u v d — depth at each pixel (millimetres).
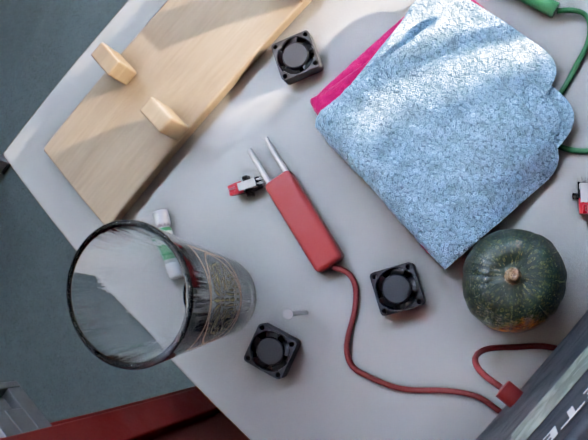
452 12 541
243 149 544
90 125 539
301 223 515
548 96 537
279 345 493
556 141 528
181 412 581
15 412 386
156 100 513
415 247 523
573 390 298
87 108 543
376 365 502
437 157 513
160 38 557
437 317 510
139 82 547
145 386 1341
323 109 518
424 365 501
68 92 560
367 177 510
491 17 549
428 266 519
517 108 521
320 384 498
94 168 530
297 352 504
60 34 1547
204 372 501
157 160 531
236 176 539
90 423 446
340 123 513
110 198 524
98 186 526
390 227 527
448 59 532
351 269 520
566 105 535
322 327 509
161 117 505
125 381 1343
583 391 275
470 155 513
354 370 497
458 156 513
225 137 547
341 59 560
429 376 499
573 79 552
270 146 535
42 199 536
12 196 1448
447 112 522
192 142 546
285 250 524
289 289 516
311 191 535
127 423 490
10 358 1352
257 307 513
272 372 488
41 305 1384
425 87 527
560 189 531
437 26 532
